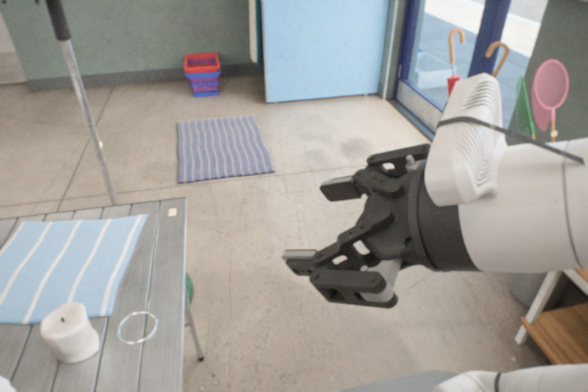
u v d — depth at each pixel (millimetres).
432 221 239
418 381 1056
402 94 3289
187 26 3681
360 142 2815
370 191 333
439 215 236
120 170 2532
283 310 1623
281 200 2250
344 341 1504
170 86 3769
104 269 834
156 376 644
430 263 253
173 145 2803
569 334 1372
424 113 2979
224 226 2066
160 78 3887
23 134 2975
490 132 215
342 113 3229
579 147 202
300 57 3232
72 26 3490
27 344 692
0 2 3288
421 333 1530
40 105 3434
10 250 883
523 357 1437
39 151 2752
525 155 216
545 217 200
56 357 664
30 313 741
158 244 904
